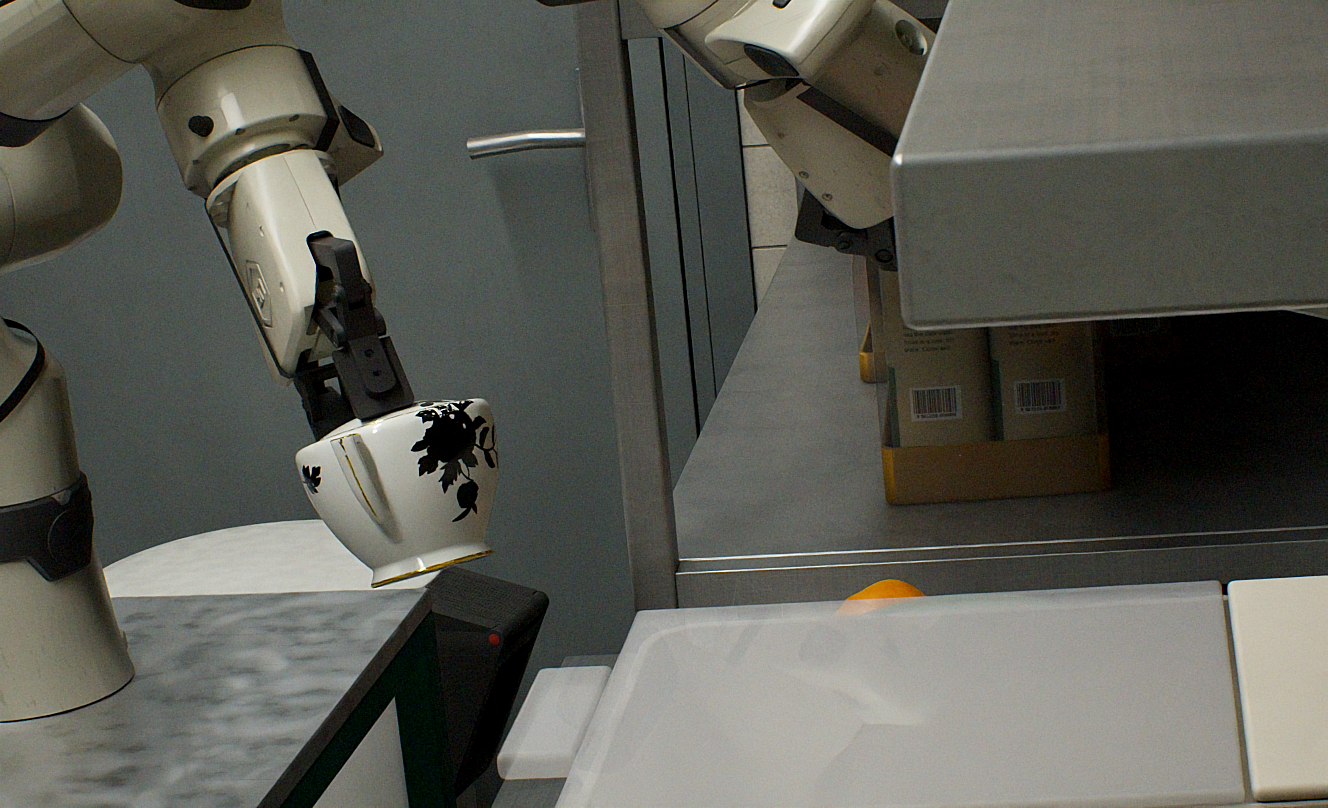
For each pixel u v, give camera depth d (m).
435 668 2.257
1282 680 1.077
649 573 1.980
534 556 3.200
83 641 2.076
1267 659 1.099
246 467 3.220
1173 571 1.933
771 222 3.079
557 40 3.058
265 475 3.219
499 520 3.195
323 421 1.744
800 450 2.223
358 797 2.819
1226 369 2.323
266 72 1.730
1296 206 0.423
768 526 2.054
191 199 3.153
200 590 2.859
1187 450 2.128
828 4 1.521
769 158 3.063
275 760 1.941
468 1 3.061
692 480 2.176
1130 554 1.934
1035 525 2.000
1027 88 0.471
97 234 3.177
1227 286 0.427
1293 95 0.446
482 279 3.132
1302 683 1.072
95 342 3.208
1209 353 2.373
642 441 1.958
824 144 1.621
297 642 2.161
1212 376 2.308
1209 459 2.103
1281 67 0.470
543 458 3.171
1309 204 0.422
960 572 1.953
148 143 3.145
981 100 0.465
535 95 3.076
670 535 1.974
